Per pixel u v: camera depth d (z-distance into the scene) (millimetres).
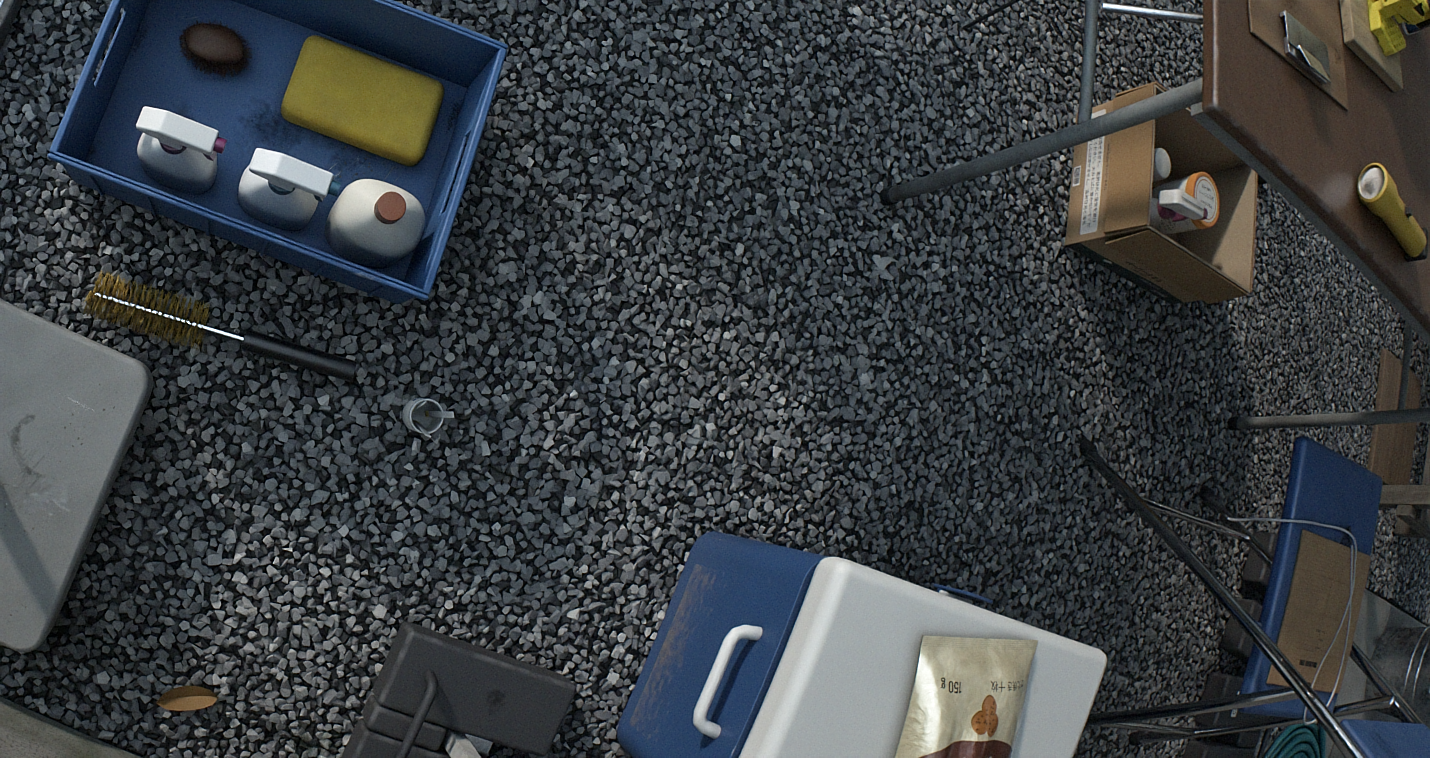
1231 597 784
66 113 1128
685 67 1312
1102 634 1153
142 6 1286
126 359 1169
